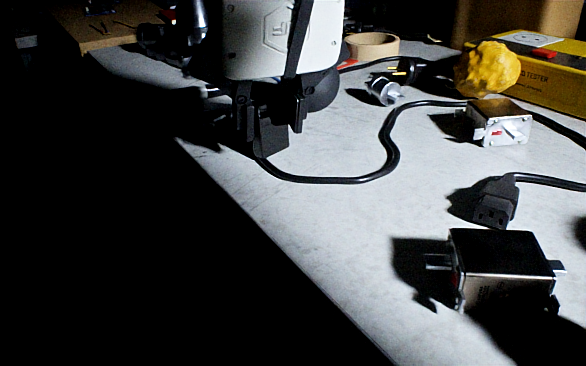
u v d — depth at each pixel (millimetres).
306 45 355
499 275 252
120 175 1010
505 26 661
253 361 962
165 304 1214
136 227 1085
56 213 1928
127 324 1386
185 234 1156
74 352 1304
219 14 322
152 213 981
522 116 432
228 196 389
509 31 633
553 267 273
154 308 1230
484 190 344
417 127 493
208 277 1257
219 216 520
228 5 316
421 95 575
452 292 275
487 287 257
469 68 521
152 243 1115
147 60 765
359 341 264
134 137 716
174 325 1262
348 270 304
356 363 359
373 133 485
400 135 478
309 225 349
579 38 681
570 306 269
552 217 345
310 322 413
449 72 648
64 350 1311
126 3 1217
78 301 1349
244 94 383
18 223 1874
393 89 536
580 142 448
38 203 2002
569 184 372
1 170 2284
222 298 1049
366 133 486
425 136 473
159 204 982
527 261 260
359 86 613
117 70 722
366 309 274
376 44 774
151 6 1161
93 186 2110
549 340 249
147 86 649
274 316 1061
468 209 358
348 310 273
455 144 455
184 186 589
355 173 414
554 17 612
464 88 540
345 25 931
